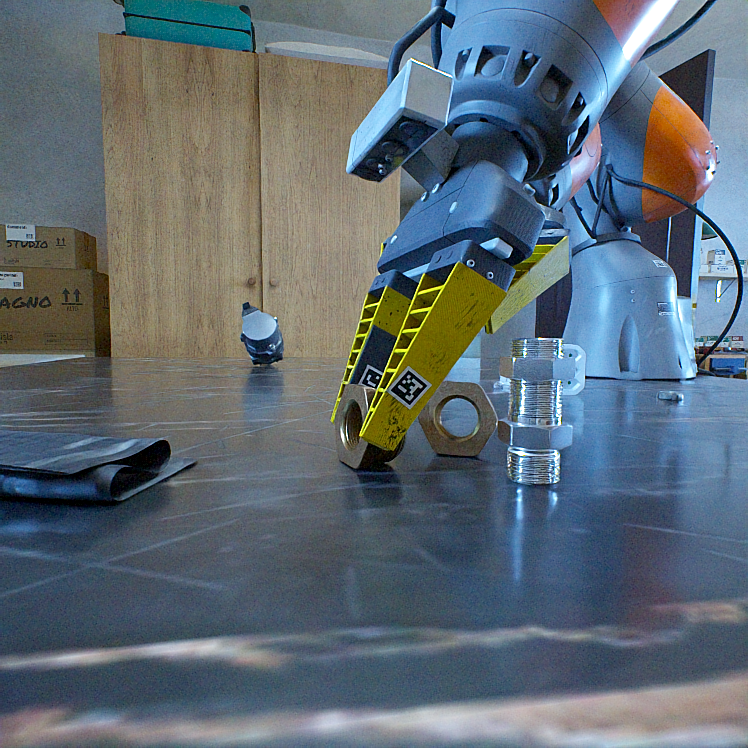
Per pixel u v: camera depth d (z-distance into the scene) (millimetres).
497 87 267
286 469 271
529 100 266
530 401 244
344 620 130
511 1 265
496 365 1174
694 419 449
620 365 856
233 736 94
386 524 195
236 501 220
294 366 1067
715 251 3094
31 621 130
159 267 2044
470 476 261
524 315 3369
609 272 872
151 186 2015
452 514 206
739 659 118
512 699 103
